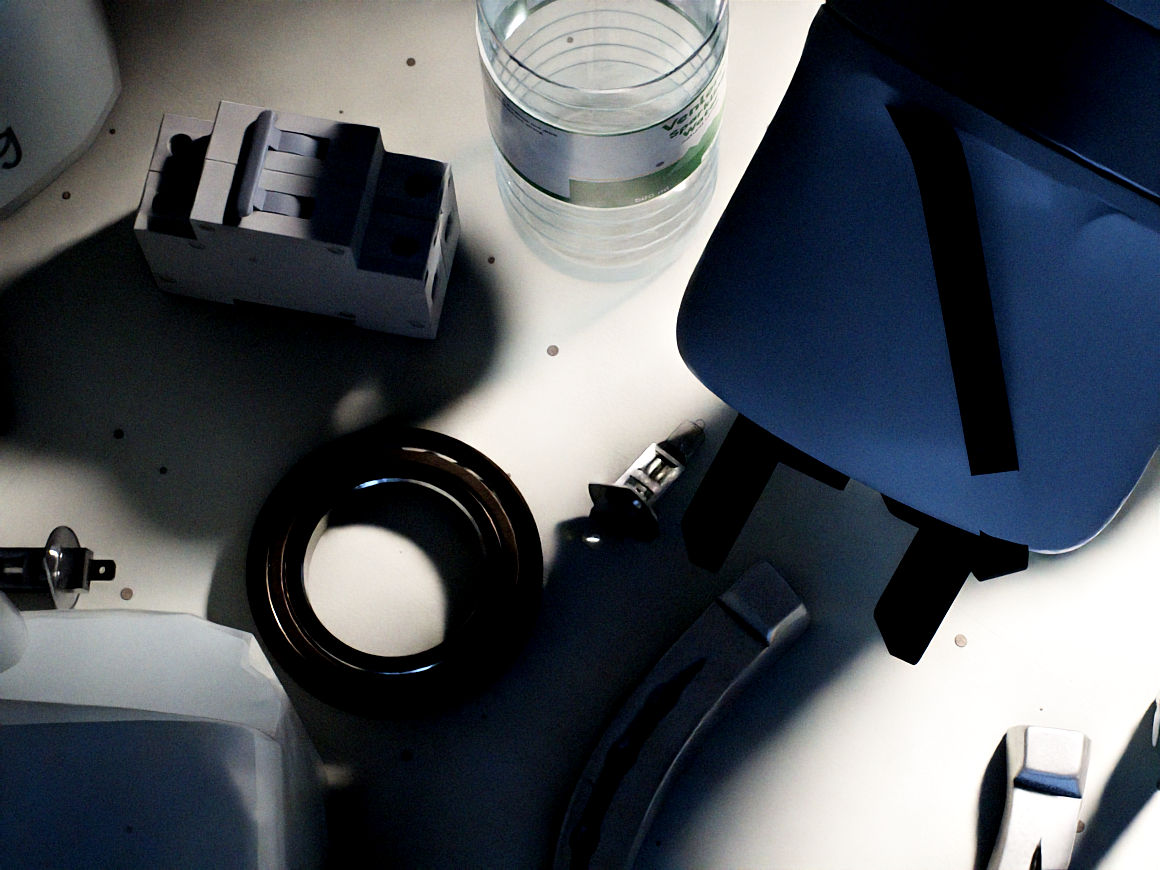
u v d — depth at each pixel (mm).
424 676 793
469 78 863
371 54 866
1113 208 399
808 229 410
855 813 793
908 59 396
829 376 410
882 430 411
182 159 802
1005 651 807
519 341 837
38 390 835
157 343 838
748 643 794
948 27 392
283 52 866
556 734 801
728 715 802
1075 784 778
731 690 795
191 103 862
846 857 790
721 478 437
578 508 821
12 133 803
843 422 412
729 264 419
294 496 824
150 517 822
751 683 803
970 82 390
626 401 831
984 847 790
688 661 793
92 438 830
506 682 806
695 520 440
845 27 407
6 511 823
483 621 798
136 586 816
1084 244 403
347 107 860
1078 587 812
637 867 790
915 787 795
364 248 793
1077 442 416
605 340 837
